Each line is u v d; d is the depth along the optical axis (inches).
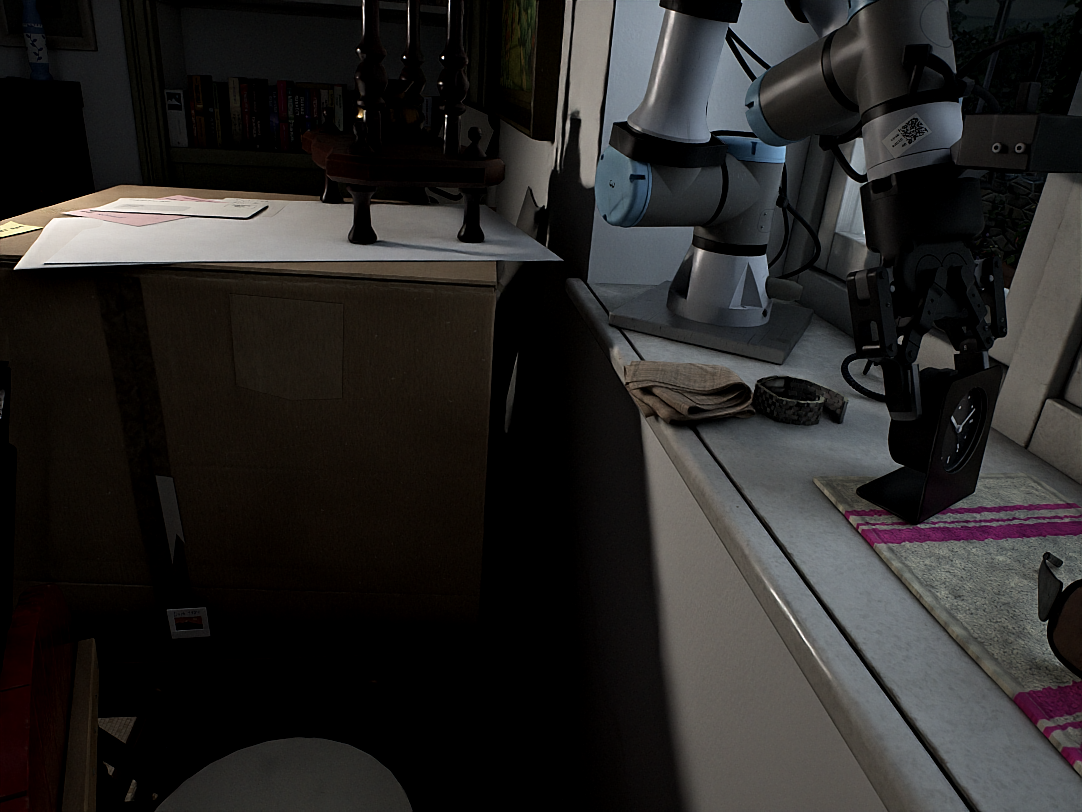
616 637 34.30
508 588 69.71
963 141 16.82
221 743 45.57
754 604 20.04
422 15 91.72
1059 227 23.60
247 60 95.82
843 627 15.67
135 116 85.57
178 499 36.01
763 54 37.37
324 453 35.38
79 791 22.11
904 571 17.41
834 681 14.27
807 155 39.78
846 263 37.04
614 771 34.34
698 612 24.13
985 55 17.16
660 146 28.39
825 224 38.96
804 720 17.28
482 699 41.20
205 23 93.25
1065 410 23.42
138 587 38.12
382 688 40.50
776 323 34.34
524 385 66.71
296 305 32.14
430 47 98.41
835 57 19.75
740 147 30.85
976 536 19.11
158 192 46.75
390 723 48.79
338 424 34.76
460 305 32.61
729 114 38.43
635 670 31.18
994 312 20.19
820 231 39.46
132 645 37.48
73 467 34.93
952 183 17.98
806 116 21.56
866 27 18.70
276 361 33.19
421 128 43.10
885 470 22.62
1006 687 14.09
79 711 26.89
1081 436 22.79
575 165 44.80
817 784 16.63
